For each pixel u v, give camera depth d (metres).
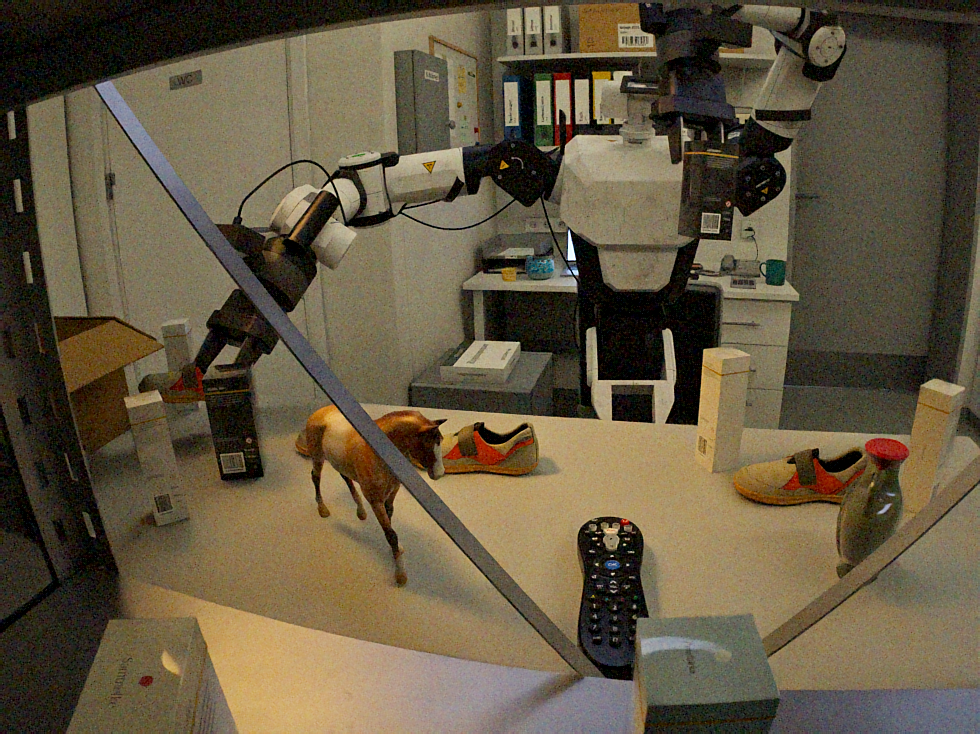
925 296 3.027
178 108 1.983
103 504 0.647
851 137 2.903
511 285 2.524
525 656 0.443
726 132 1.139
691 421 1.916
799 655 0.415
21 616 0.382
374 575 0.542
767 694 0.220
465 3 0.242
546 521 0.620
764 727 0.222
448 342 2.517
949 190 2.800
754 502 0.628
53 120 2.048
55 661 0.335
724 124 0.836
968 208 2.596
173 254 2.162
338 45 1.788
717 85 0.801
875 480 0.452
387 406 0.920
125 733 0.170
